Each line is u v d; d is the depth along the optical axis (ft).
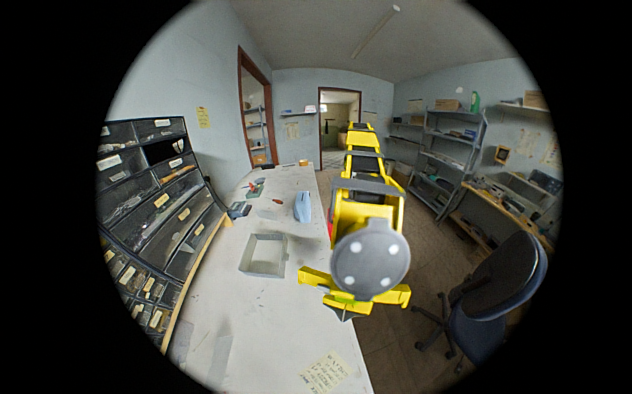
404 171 6.759
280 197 2.032
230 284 0.631
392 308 1.639
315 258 1.049
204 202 0.939
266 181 2.647
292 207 1.787
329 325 0.480
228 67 1.271
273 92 5.417
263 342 0.285
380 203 0.429
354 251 0.219
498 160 1.334
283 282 0.789
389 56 2.955
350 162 0.563
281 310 0.556
